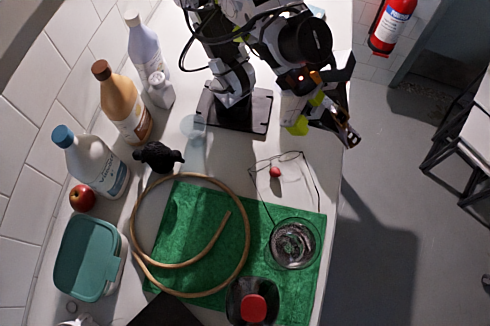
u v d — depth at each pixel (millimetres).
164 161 598
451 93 1889
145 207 625
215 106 674
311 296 558
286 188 651
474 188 1608
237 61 572
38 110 497
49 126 541
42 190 550
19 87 432
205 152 680
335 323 1318
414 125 1770
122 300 545
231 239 601
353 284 1395
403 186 1607
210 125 704
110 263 495
